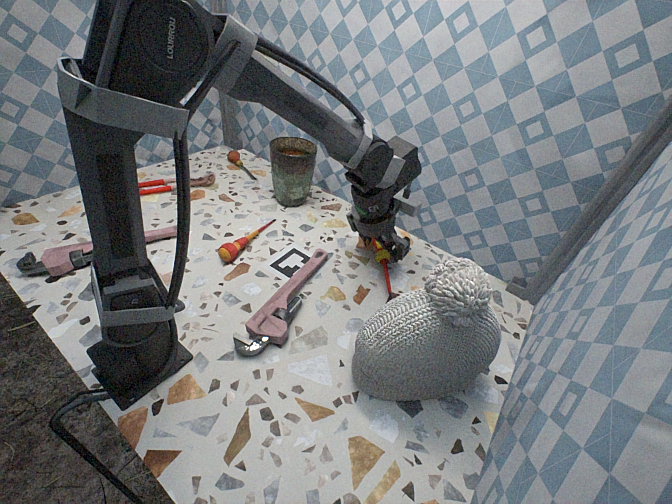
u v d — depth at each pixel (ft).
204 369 1.471
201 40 0.750
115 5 0.675
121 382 1.286
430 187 2.243
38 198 2.251
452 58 1.803
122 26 0.660
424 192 2.289
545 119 1.676
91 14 2.031
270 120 2.882
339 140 1.253
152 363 1.341
